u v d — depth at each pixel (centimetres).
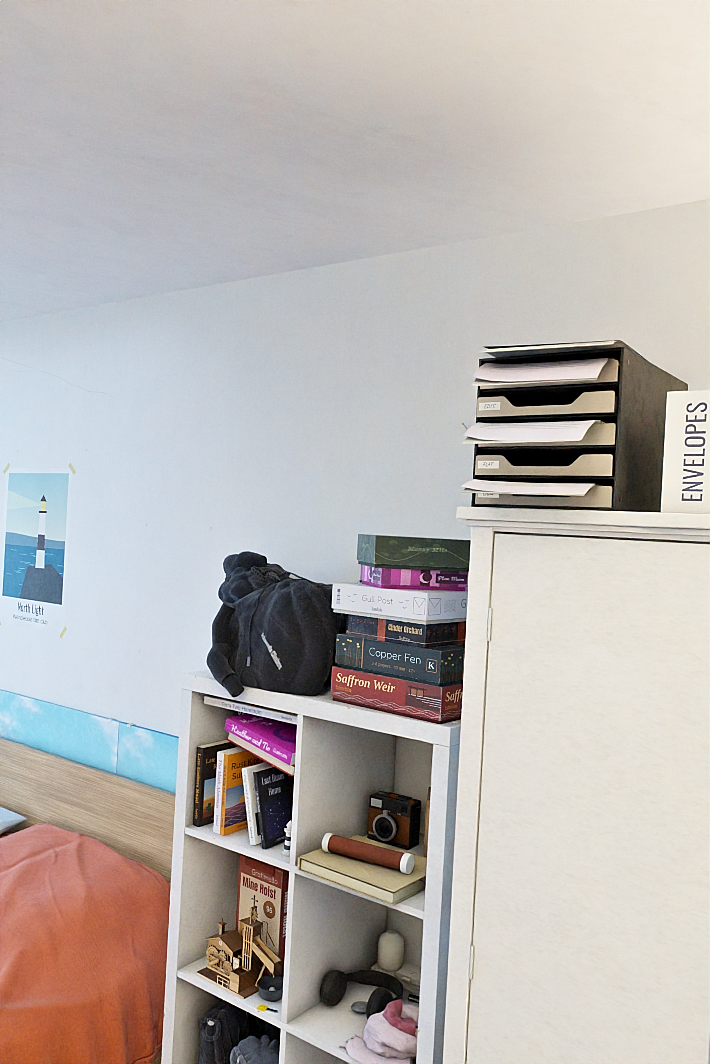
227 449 268.1
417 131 162.1
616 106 148.8
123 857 268.4
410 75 142.3
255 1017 227.1
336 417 243.5
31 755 313.7
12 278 279.5
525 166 174.8
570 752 141.5
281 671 199.7
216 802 213.5
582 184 182.1
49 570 319.5
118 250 244.2
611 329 197.8
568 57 134.6
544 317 207.5
